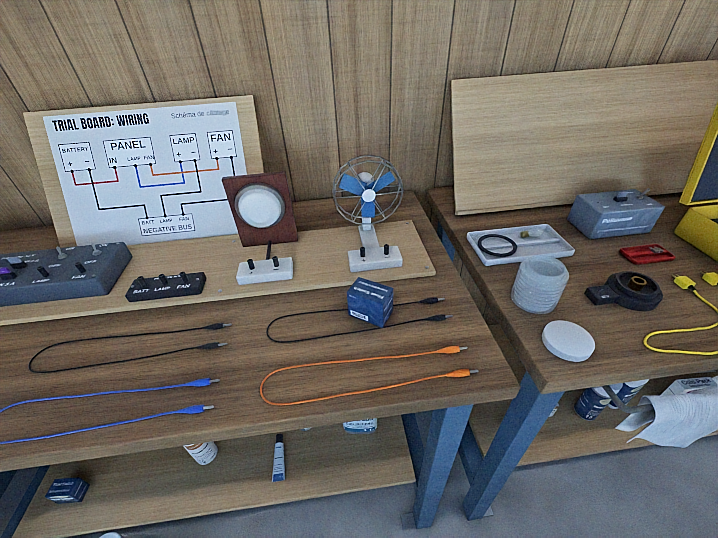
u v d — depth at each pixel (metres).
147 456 1.063
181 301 0.661
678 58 0.871
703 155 0.696
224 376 0.537
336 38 0.754
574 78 0.829
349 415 0.492
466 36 0.782
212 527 1.111
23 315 0.646
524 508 1.114
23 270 0.682
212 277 0.709
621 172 0.887
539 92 0.829
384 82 0.822
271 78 0.788
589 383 0.520
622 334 0.566
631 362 0.525
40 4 0.660
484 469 0.898
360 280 0.606
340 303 0.651
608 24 0.803
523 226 0.798
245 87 0.793
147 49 0.725
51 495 0.936
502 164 0.855
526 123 0.840
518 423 0.687
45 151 0.759
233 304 0.662
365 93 0.832
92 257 0.707
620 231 0.768
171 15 0.695
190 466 1.034
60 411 0.503
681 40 0.845
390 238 0.791
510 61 0.827
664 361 0.523
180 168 0.790
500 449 0.786
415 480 0.984
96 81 0.750
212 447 1.027
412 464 1.030
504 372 0.521
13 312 0.654
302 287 0.677
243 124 0.784
